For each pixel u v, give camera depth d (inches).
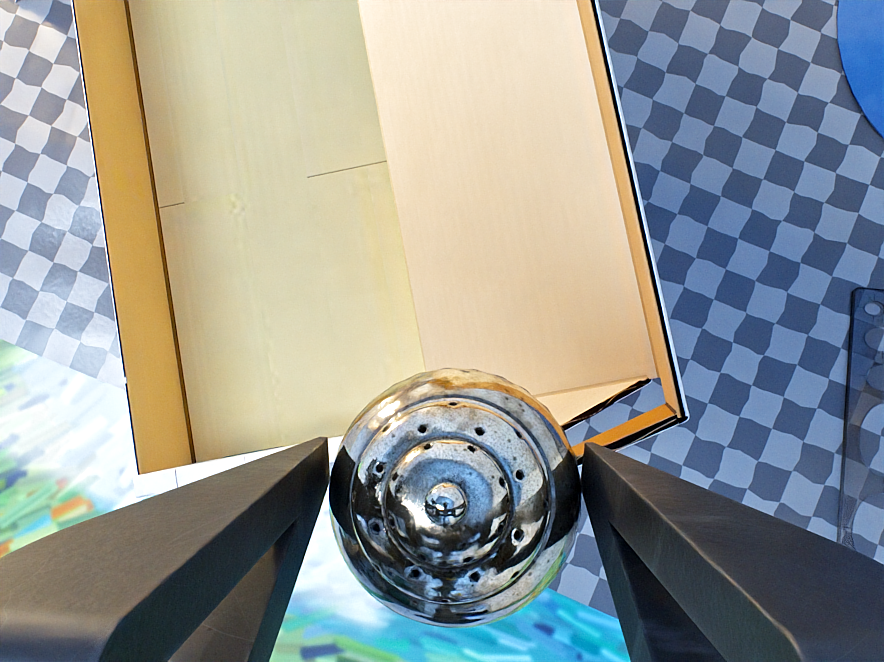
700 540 3.65
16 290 17.65
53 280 17.60
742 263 16.47
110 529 3.60
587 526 16.18
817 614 2.90
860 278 16.25
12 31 18.27
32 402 17.40
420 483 4.42
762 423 16.10
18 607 2.81
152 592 3.01
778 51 16.83
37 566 3.16
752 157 16.67
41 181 17.86
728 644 3.25
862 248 16.27
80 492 17.11
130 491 17.03
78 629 2.73
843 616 2.88
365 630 16.35
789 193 16.52
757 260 16.45
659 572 4.07
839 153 16.54
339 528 5.24
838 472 15.91
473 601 4.99
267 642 4.52
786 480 15.97
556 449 5.23
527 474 4.62
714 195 16.60
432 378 5.43
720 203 16.57
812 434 16.02
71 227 17.69
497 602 5.03
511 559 4.54
